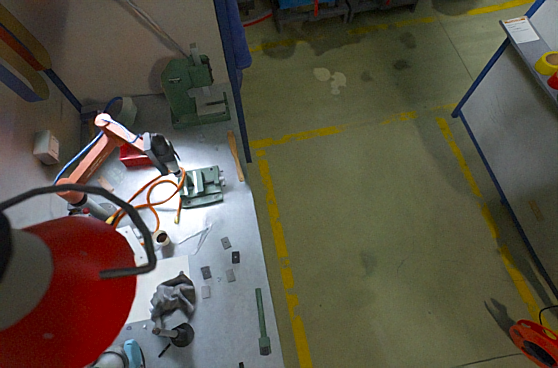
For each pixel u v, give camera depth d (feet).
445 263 7.454
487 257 7.500
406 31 10.273
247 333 4.183
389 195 8.112
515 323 6.958
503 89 7.110
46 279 1.616
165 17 4.582
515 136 7.036
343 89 9.404
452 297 7.165
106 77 5.261
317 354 6.747
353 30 10.302
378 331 6.909
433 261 7.473
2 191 3.458
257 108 9.167
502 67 7.030
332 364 6.674
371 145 8.674
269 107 9.178
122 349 3.526
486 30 10.267
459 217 7.879
